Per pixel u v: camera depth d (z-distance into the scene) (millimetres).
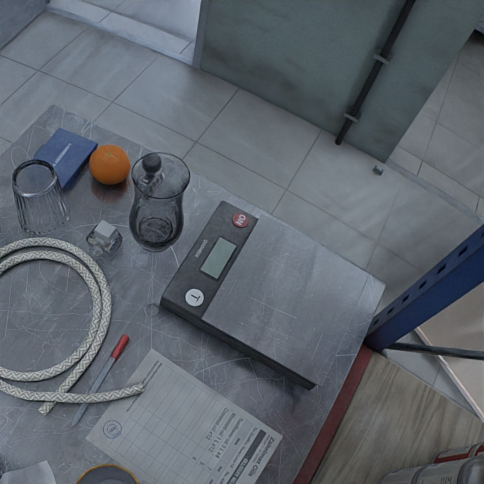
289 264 648
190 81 1969
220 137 1852
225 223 680
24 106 1919
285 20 1552
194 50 1917
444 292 568
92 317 661
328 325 616
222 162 1805
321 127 1874
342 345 653
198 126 1872
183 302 637
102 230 654
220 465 597
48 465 597
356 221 1715
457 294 555
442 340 1407
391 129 1663
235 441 608
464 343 1320
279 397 628
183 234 715
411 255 1666
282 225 670
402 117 1588
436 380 1493
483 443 607
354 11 1366
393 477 668
